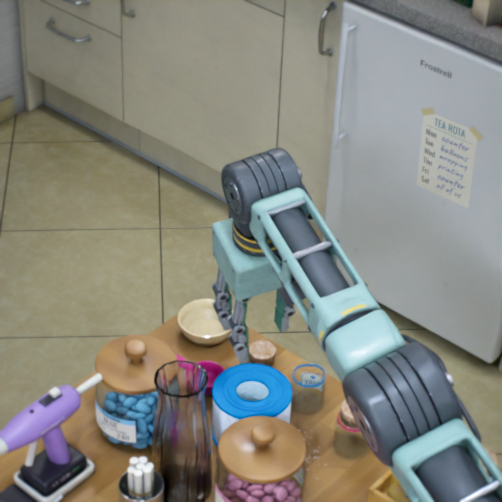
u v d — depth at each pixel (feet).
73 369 10.446
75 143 13.029
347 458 5.822
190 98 11.641
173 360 5.695
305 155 10.989
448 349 10.820
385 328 4.148
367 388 3.944
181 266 11.546
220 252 4.882
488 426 10.122
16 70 13.141
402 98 9.786
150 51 11.706
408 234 10.420
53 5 12.352
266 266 4.781
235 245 4.814
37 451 5.773
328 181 10.761
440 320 10.633
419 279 10.575
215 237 4.890
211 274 11.475
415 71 9.575
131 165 12.758
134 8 11.575
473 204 9.805
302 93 10.666
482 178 9.625
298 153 11.035
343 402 5.751
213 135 11.668
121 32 11.865
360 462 5.806
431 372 3.942
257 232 4.543
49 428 5.325
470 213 9.868
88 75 12.493
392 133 10.023
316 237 4.452
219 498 5.379
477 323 10.363
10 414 10.012
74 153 12.887
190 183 12.556
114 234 11.873
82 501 5.555
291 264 4.345
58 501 5.513
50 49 12.712
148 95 12.021
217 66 11.202
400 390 3.925
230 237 4.841
